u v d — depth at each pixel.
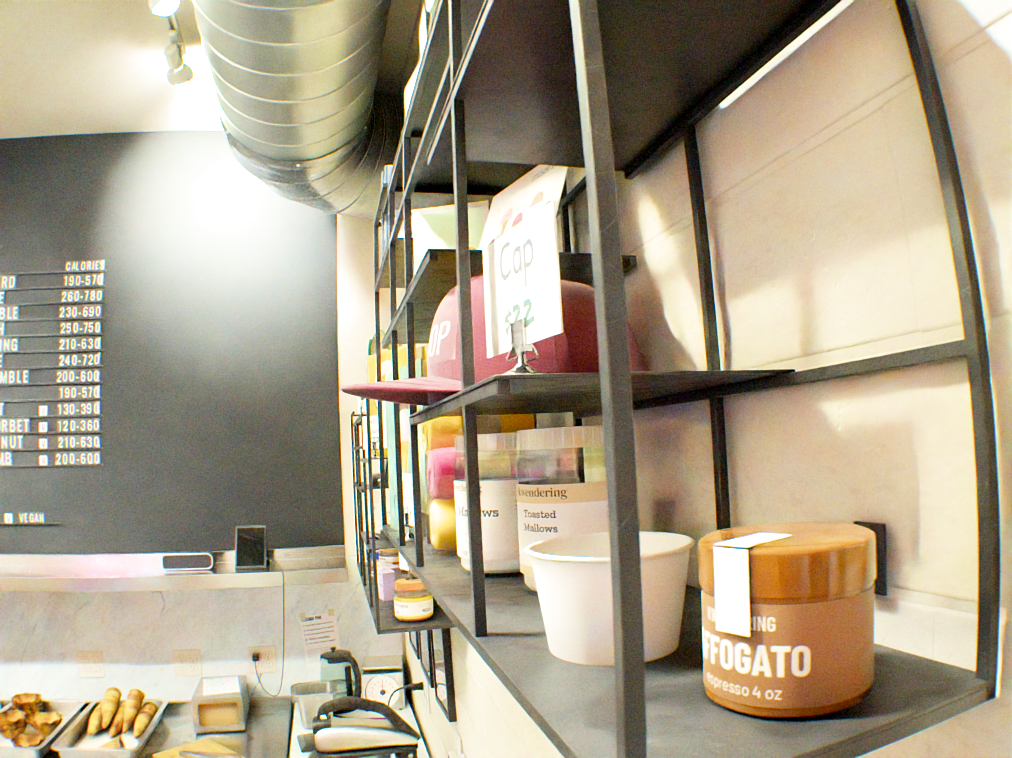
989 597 0.257
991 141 0.264
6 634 2.324
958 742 0.279
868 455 0.357
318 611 2.698
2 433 2.418
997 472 0.264
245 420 2.717
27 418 2.458
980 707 0.269
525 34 0.395
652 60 0.428
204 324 2.709
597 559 0.347
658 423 0.606
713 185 0.504
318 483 2.771
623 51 0.417
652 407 0.593
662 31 0.393
